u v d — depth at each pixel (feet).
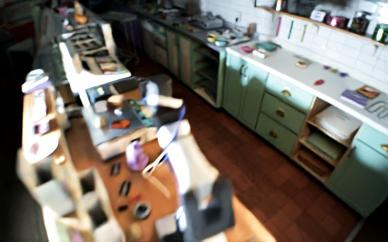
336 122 5.377
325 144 5.904
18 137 7.655
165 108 1.771
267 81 6.359
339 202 5.863
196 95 10.274
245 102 7.587
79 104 4.175
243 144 7.707
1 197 5.548
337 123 5.345
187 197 1.126
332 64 6.137
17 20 12.719
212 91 9.834
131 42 15.100
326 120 5.431
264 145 7.689
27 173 2.054
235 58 7.151
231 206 1.233
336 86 5.316
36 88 3.877
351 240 4.956
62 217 2.418
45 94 3.813
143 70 12.307
